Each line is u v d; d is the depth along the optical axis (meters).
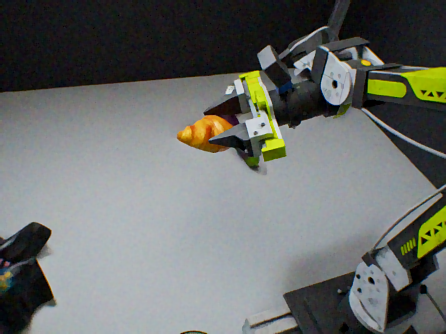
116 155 0.926
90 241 0.763
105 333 0.653
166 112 1.062
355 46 0.582
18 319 0.624
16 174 0.842
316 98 0.615
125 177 0.885
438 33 0.954
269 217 0.875
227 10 1.090
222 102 0.665
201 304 0.714
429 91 0.442
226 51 1.180
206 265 0.768
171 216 0.833
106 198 0.838
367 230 0.896
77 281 0.705
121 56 1.066
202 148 0.635
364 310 0.614
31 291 0.656
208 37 1.125
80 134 0.954
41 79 1.026
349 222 0.903
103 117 1.008
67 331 0.645
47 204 0.804
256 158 0.940
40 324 0.645
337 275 0.802
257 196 0.911
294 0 1.149
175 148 0.974
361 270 0.597
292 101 0.612
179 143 0.989
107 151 0.930
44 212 0.790
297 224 0.874
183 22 1.066
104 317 0.670
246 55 1.217
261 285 0.759
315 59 0.583
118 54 1.058
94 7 0.953
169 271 0.747
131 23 1.014
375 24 1.122
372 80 0.507
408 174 1.050
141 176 0.895
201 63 1.175
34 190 0.822
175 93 1.126
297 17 1.193
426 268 0.566
